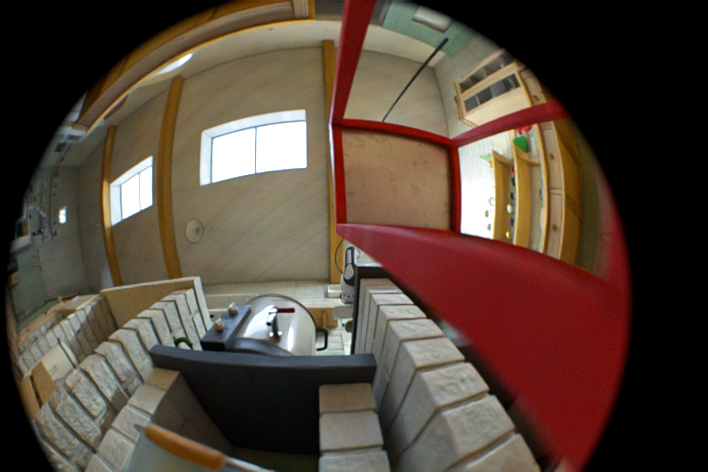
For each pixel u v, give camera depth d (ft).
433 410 0.580
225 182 6.286
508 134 2.021
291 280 8.204
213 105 4.380
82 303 1.797
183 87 3.306
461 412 0.504
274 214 7.002
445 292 0.211
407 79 3.696
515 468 0.197
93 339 1.871
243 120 5.111
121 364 0.954
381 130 1.280
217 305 5.153
